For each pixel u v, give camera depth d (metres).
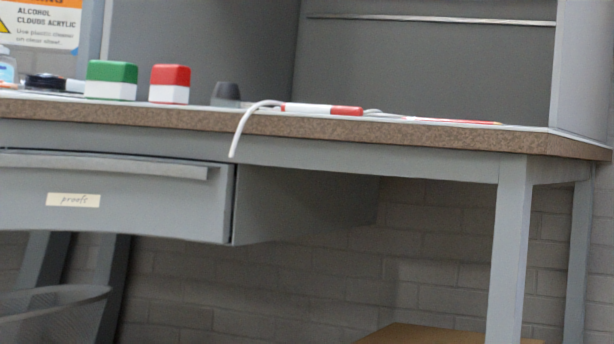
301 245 1.678
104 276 1.696
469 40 1.593
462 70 1.591
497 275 0.913
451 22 1.604
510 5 1.582
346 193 1.343
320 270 1.666
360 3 1.646
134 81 1.048
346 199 1.344
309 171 1.207
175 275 1.736
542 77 1.558
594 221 1.560
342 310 1.649
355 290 1.647
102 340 1.702
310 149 0.977
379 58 1.628
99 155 1.031
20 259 1.804
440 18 1.596
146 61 1.198
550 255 1.572
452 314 1.602
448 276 1.610
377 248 1.644
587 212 1.500
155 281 1.744
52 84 1.400
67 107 0.999
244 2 1.457
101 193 1.026
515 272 0.909
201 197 0.997
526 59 1.567
